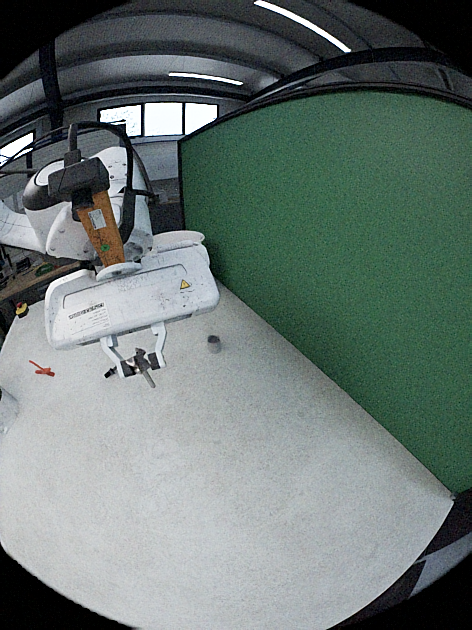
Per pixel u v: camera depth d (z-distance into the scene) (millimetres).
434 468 263
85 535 167
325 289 504
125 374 186
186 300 208
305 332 623
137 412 478
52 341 160
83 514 214
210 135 662
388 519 212
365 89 171
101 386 530
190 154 867
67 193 84
